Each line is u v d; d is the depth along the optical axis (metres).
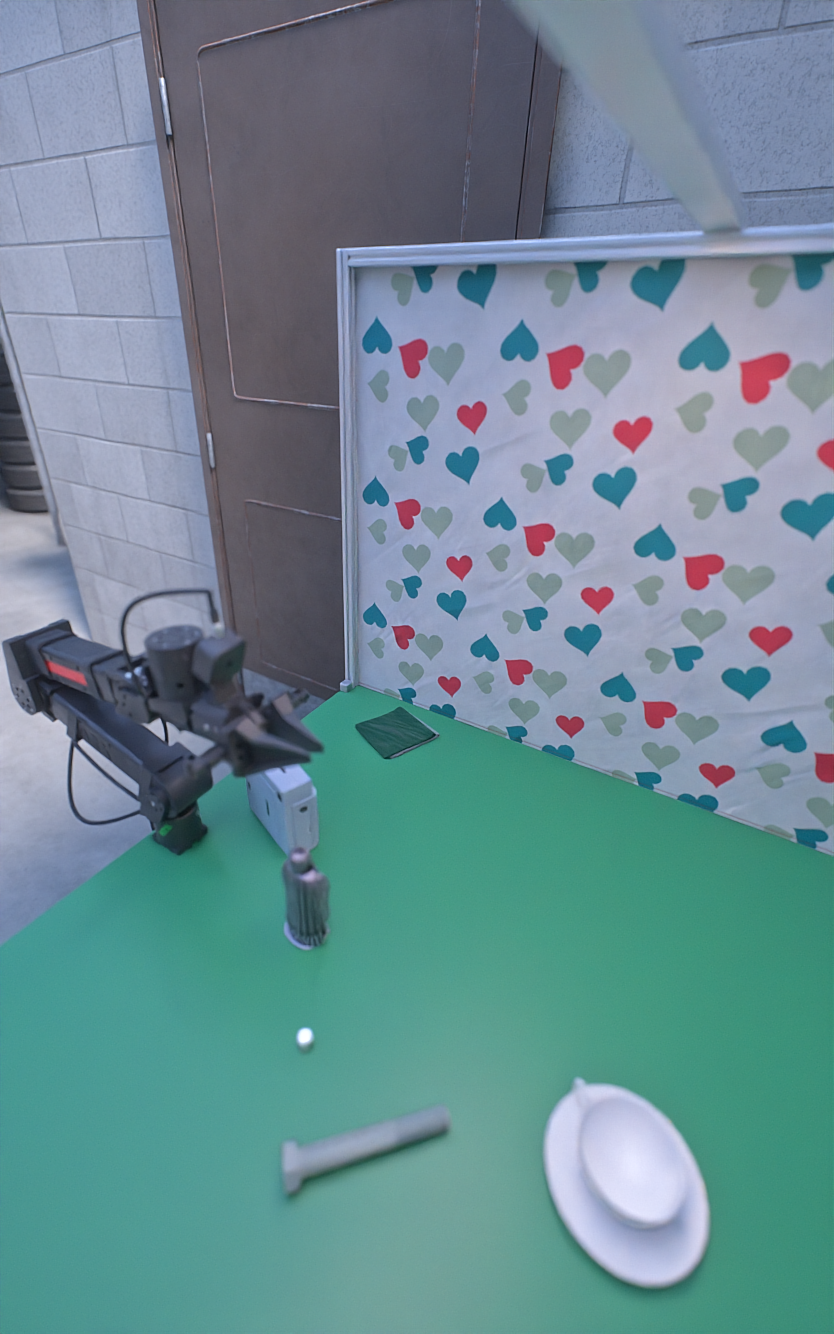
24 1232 0.460
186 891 0.737
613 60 0.243
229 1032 0.591
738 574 0.735
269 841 0.814
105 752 0.773
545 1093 0.552
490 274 0.739
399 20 1.115
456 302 0.774
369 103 1.200
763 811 0.848
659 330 0.671
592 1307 0.434
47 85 1.661
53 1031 0.587
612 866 0.793
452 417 0.844
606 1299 0.437
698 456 0.703
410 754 0.992
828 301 0.589
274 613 2.017
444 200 1.201
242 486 1.845
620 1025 0.609
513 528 0.867
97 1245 0.454
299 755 0.565
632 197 1.079
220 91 1.354
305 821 0.770
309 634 1.967
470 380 0.808
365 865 0.782
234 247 1.504
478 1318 0.427
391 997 0.627
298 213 1.376
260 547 1.917
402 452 0.910
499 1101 0.545
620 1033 0.602
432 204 1.216
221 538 1.994
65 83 1.627
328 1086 0.552
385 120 1.198
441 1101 0.544
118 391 2.038
